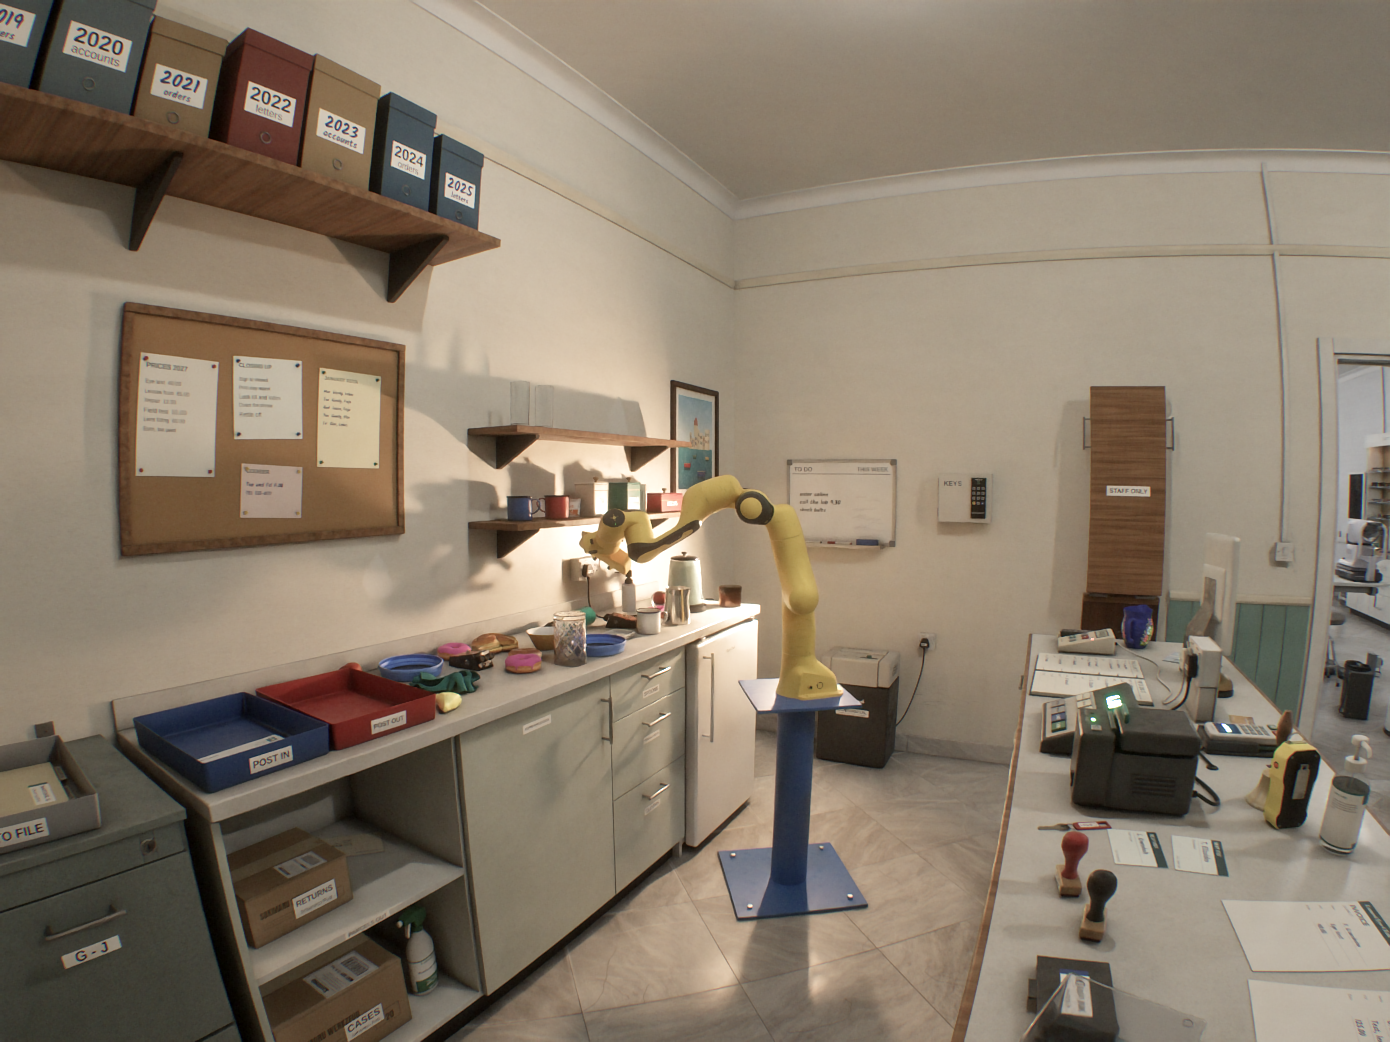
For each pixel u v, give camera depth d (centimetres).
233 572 146.6
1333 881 61.9
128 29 89.4
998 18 189.0
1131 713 98.1
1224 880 68.5
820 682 220.2
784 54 224.2
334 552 172.3
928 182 323.0
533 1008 161.5
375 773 165.6
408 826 160.5
